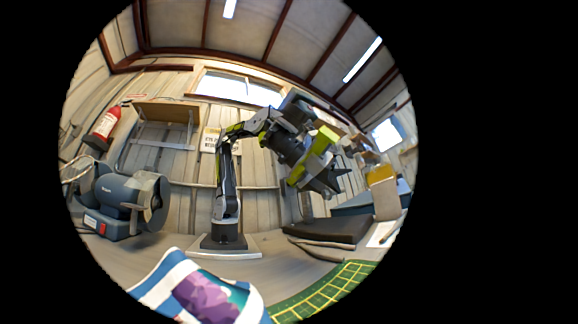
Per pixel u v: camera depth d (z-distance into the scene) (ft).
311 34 3.339
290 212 1.717
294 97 1.520
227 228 0.898
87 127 1.193
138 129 1.723
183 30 3.383
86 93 1.351
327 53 3.922
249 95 3.351
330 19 2.202
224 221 0.932
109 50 1.535
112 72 2.147
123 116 1.730
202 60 3.940
